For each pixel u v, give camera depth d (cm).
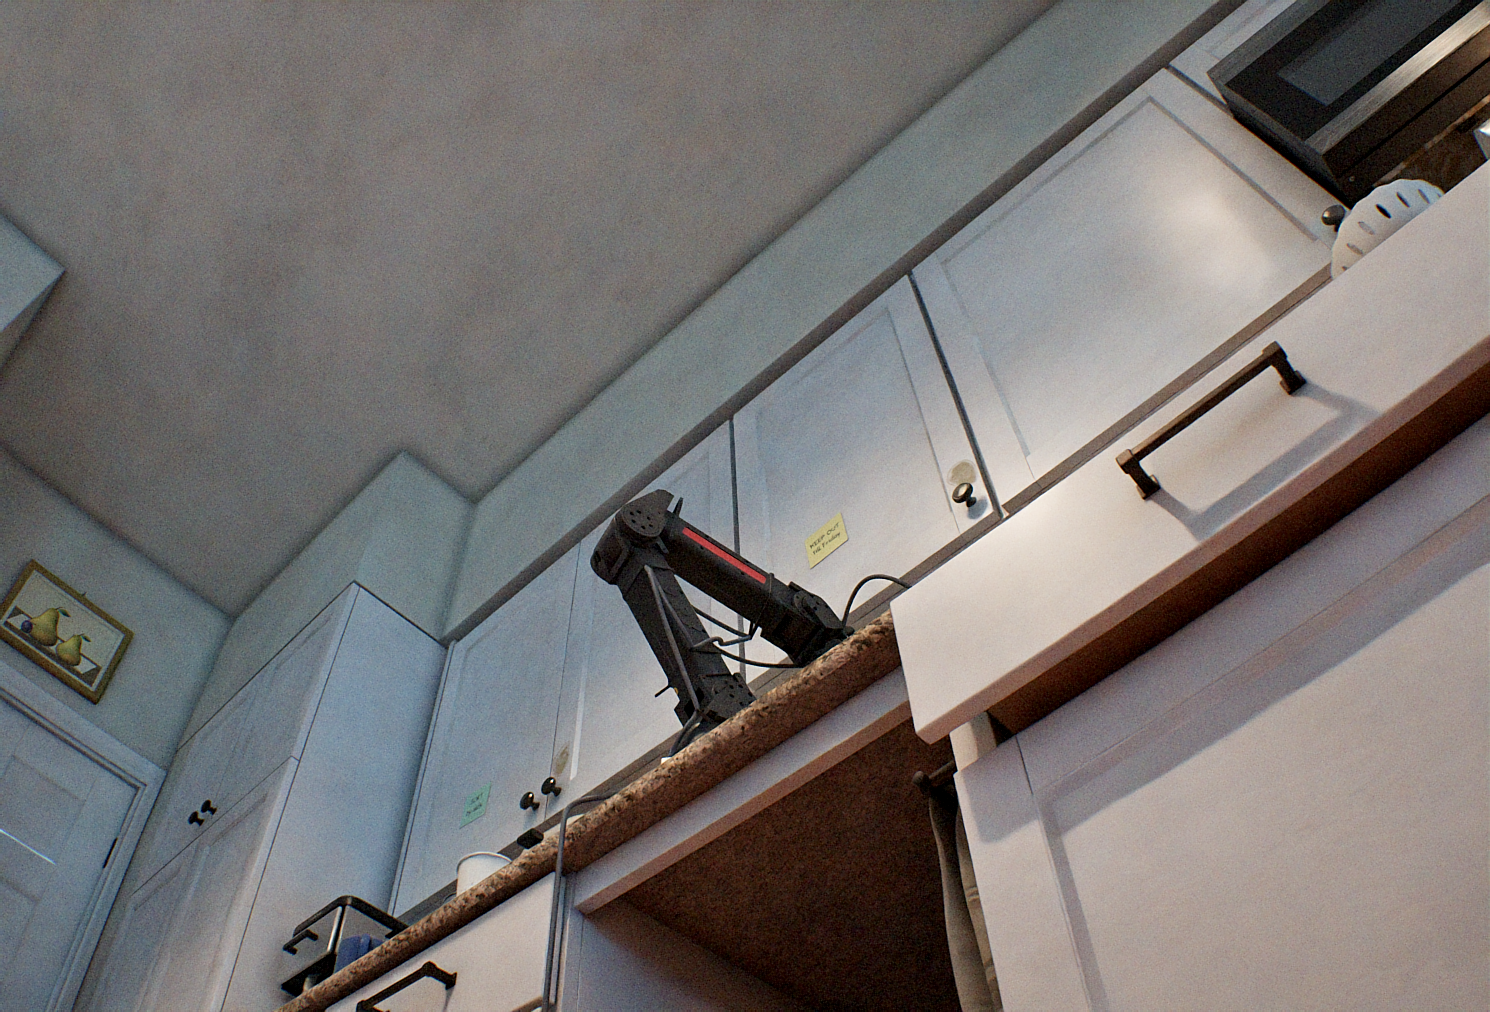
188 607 326.5
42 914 234.1
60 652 279.0
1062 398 157.5
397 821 224.6
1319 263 133.6
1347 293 77.5
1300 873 59.7
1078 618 78.4
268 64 245.3
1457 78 127.6
